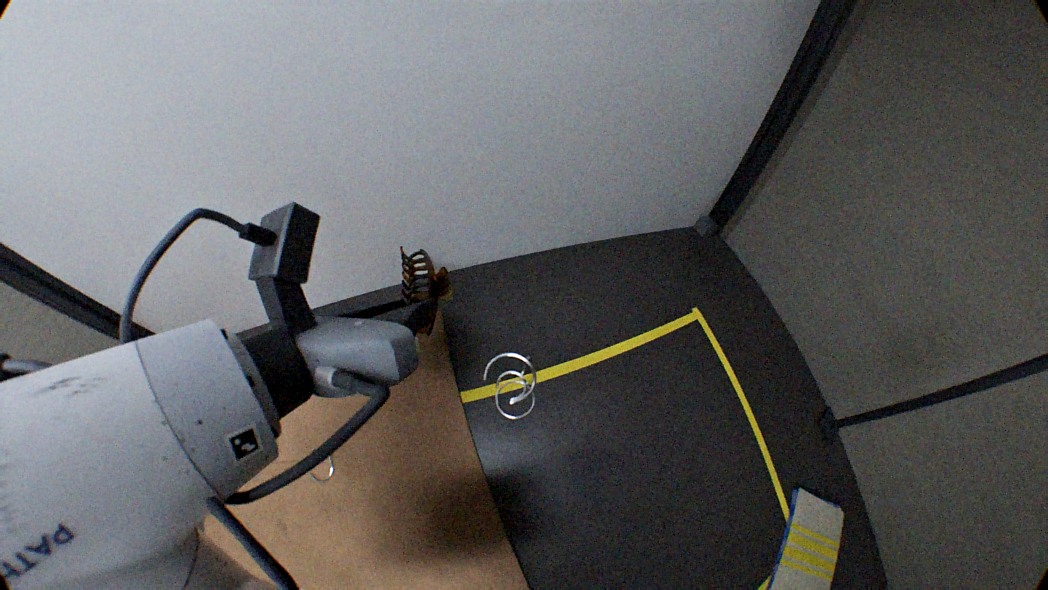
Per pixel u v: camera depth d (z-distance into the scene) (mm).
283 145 139
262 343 79
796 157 384
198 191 110
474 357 308
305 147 153
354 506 182
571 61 169
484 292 363
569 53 162
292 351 91
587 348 320
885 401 199
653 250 431
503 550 174
